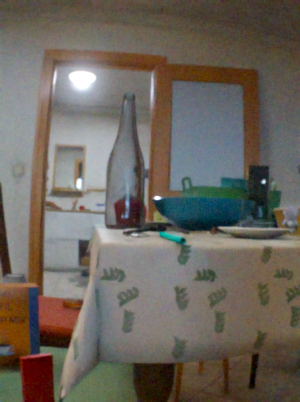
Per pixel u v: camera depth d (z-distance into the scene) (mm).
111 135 5718
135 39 2931
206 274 347
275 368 1754
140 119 5801
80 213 5219
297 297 360
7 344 658
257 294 355
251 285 355
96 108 5641
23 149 2752
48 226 5139
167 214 767
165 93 2876
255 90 2863
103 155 5685
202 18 2919
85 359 304
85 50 2842
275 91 3113
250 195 1167
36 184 2743
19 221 2725
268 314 355
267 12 2703
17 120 2752
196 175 2855
